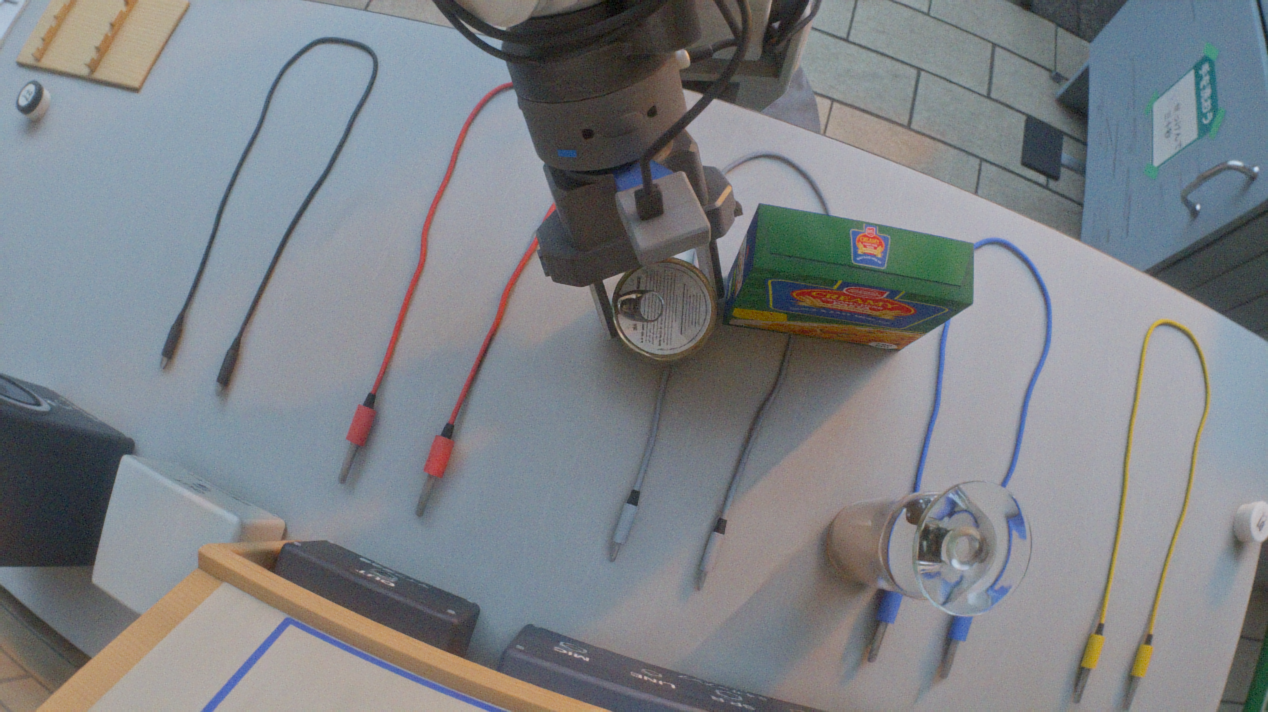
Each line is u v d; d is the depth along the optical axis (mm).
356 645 354
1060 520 505
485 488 510
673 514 508
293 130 567
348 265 543
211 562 358
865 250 411
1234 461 513
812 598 495
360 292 539
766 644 489
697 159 430
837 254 410
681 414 522
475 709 343
